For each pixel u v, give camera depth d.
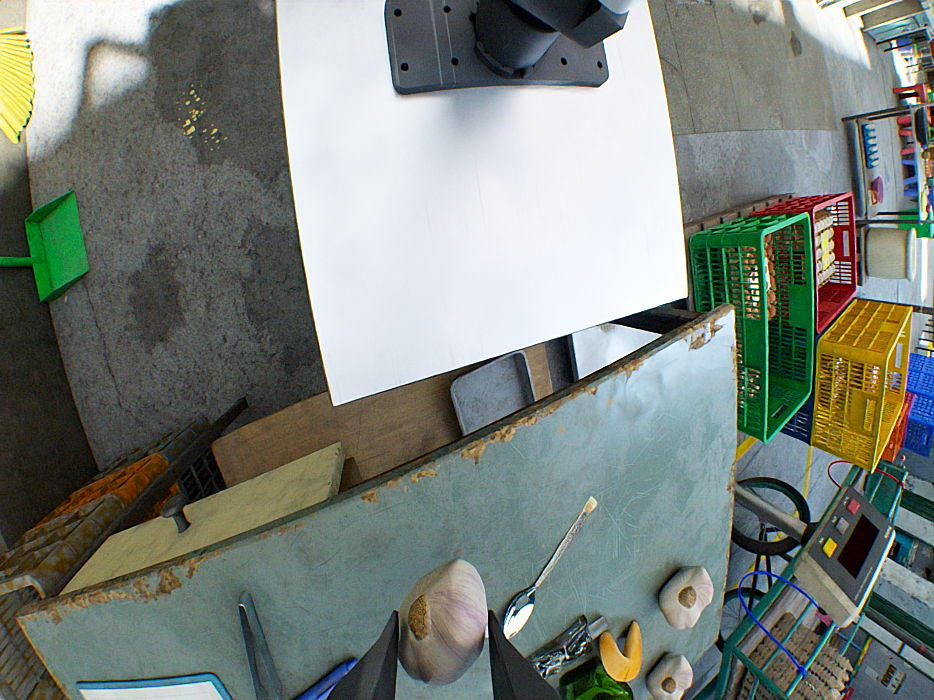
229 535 0.235
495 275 0.278
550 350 1.152
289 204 0.848
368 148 0.234
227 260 0.812
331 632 0.248
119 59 0.586
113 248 0.678
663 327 0.426
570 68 0.262
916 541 2.782
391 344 0.260
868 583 0.371
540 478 0.286
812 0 1.510
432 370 0.272
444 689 0.291
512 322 0.287
